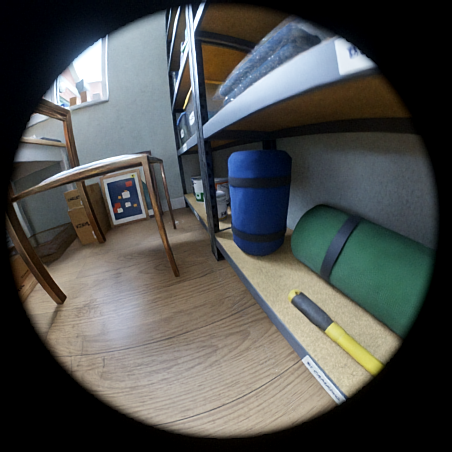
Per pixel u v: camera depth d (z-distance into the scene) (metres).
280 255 0.401
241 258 0.409
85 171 0.293
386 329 0.145
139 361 0.238
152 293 0.441
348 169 0.300
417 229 0.168
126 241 0.790
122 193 0.984
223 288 0.452
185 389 0.193
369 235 0.186
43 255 0.558
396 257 0.136
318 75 0.079
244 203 0.346
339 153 0.310
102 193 0.986
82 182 0.634
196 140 0.472
